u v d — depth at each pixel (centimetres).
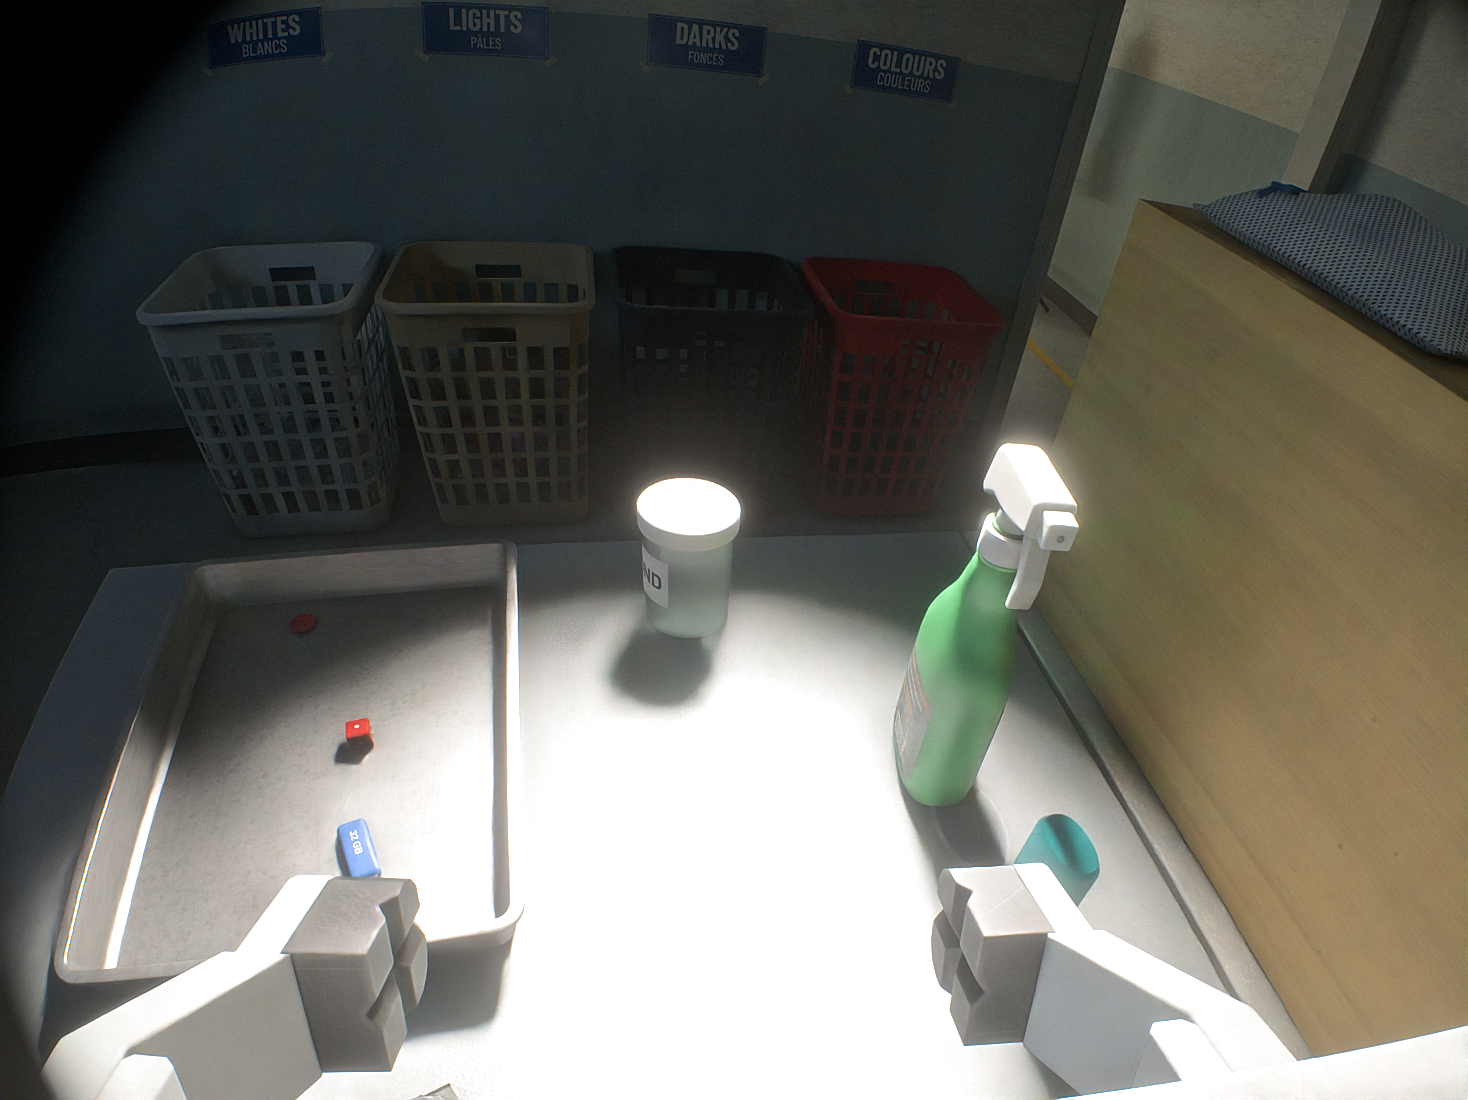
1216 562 53.2
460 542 63.9
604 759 55.5
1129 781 61.9
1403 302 40.1
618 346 234.6
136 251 175.4
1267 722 49.9
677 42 183.0
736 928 48.0
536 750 55.2
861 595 73.6
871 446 242.8
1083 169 397.5
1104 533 65.1
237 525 193.4
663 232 215.2
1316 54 253.4
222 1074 7.1
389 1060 8.5
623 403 247.6
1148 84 341.3
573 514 219.0
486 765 53.1
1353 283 42.7
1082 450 67.2
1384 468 40.3
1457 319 38.5
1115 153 371.1
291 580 60.6
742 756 57.7
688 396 244.5
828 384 261.9
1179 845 58.0
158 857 43.7
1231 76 293.8
